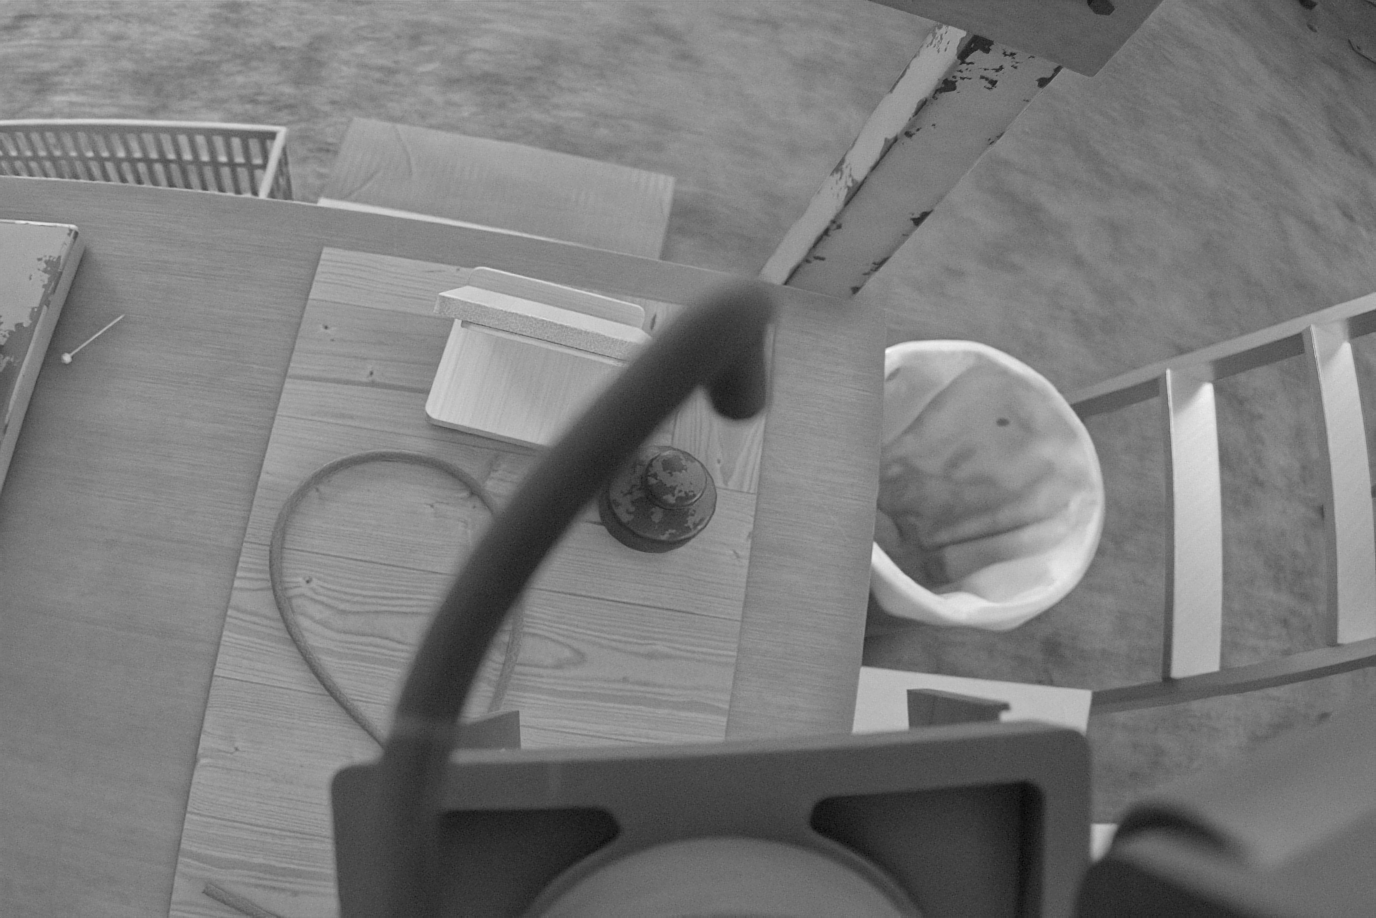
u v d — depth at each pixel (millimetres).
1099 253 1504
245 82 1414
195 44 1425
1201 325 1500
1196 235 1549
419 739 94
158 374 471
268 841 428
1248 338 1043
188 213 491
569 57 1477
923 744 131
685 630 466
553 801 139
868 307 516
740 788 135
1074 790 127
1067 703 978
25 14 1419
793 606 475
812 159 1476
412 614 456
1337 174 1691
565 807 152
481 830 153
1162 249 1527
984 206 1494
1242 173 1618
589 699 455
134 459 460
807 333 508
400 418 476
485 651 94
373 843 95
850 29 1557
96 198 489
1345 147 1730
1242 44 1756
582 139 1441
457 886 153
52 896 412
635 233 1119
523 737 449
